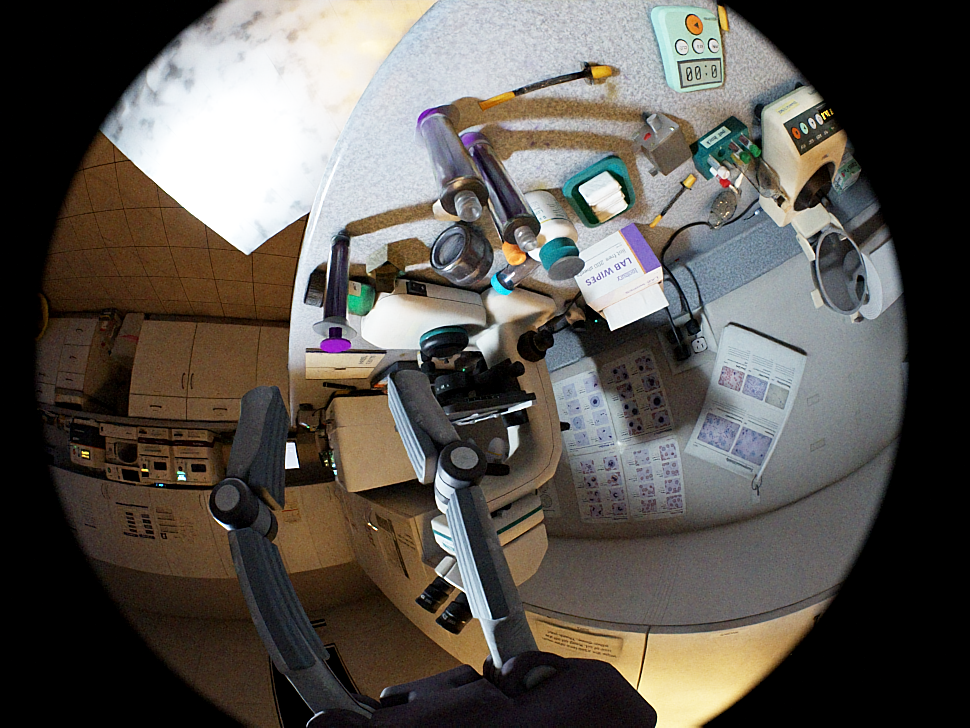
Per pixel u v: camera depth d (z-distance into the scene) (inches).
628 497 18.74
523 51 2.80
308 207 9.82
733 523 9.77
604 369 22.26
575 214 9.64
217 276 37.75
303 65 2.95
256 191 7.35
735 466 11.00
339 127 6.41
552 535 24.59
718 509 11.54
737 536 8.07
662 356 17.94
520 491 11.91
